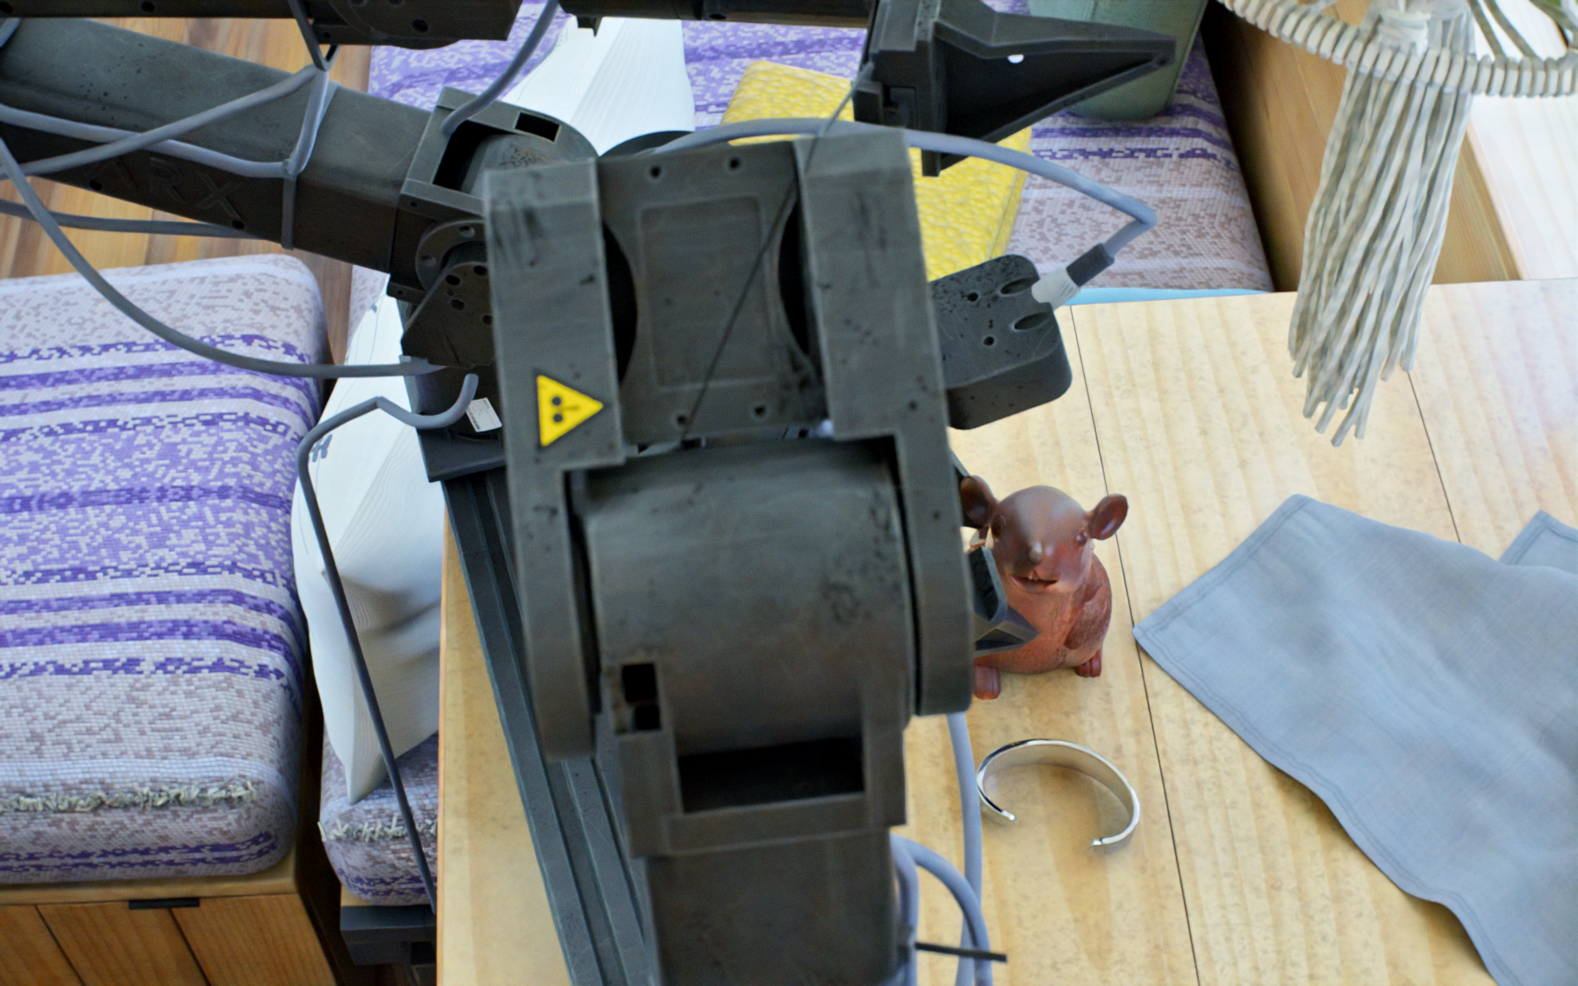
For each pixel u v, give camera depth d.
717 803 0.454
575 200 0.445
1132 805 0.855
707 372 0.466
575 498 0.932
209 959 1.563
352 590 1.205
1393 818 0.862
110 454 1.559
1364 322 0.845
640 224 0.459
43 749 1.416
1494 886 0.833
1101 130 1.753
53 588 1.488
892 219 0.447
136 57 0.848
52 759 1.412
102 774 1.409
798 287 0.500
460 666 0.920
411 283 0.874
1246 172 1.808
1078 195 1.708
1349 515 0.941
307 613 1.297
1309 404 0.892
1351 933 0.838
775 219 0.461
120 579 1.492
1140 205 0.732
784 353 0.465
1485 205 1.220
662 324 0.464
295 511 1.252
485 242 0.845
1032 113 0.705
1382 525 0.935
